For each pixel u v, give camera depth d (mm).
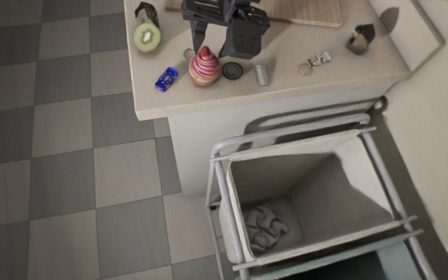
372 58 674
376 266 770
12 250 1256
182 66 625
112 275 1249
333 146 822
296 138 947
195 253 1312
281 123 810
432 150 662
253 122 765
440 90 616
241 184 965
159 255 1298
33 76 1641
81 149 1479
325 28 703
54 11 1859
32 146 1466
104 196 1389
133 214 1364
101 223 1337
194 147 833
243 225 649
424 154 687
